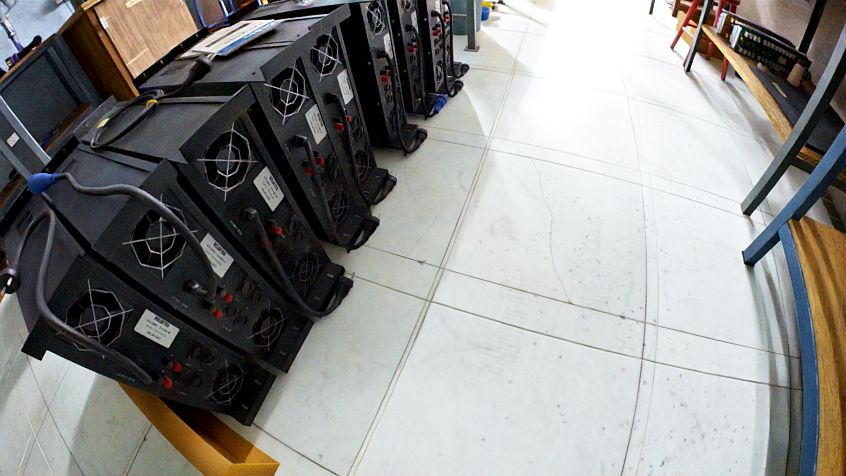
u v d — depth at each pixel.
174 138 0.387
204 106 0.428
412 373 0.617
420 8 0.908
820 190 0.332
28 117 1.170
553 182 0.858
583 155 0.905
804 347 0.300
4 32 0.811
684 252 0.656
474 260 0.752
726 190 0.737
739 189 0.728
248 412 0.573
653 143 0.899
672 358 0.521
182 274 0.409
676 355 0.522
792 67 0.627
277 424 0.579
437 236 0.808
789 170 0.724
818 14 0.484
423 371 0.617
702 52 1.298
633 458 0.428
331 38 0.620
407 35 0.898
